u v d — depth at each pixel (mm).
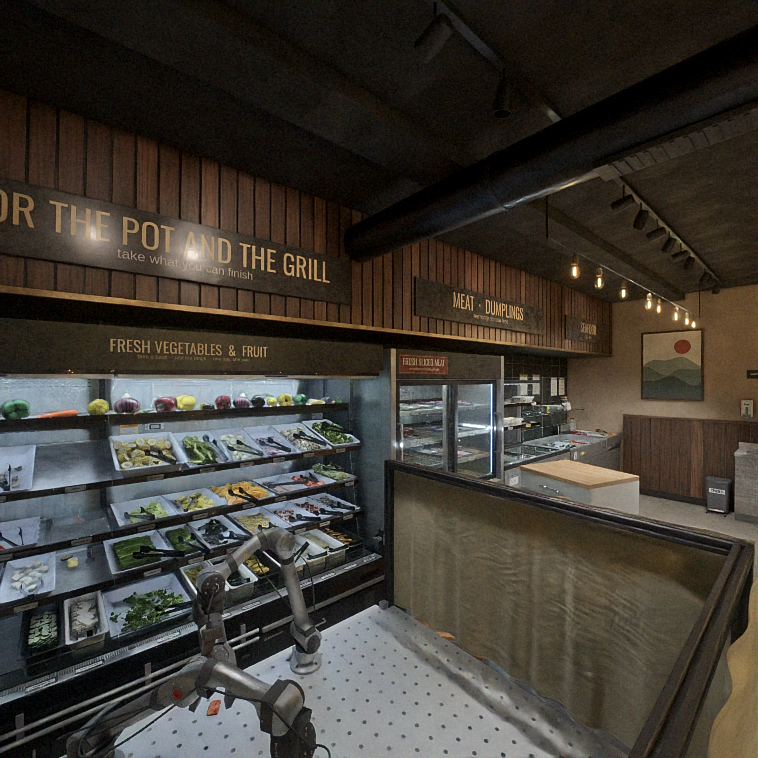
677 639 878
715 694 826
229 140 1932
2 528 1925
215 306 2126
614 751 953
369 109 1603
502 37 1338
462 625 1342
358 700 1121
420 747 973
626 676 970
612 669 1001
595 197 2544
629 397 5944
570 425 6326
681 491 5425
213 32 1217
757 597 633
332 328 2742
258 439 2646
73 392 2172
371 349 2694
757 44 1085
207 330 2779
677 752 338
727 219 2863
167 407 2199
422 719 1056
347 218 2716
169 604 2038
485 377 3565
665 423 5574
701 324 5259
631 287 5065
